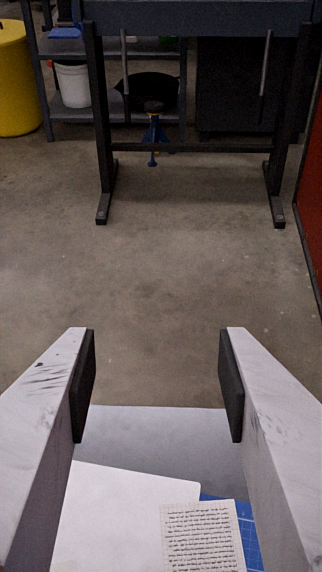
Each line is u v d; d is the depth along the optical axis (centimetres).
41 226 233.6
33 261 215.5
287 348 179.4
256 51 249.4
